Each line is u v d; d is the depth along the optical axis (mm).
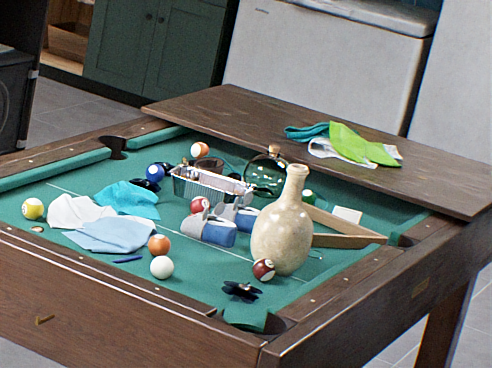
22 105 5583
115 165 3544
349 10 6261
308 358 2631
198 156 3704
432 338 4013
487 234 3690
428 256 3195
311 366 2667
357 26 6260
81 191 3295
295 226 2921
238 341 2522
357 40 6273
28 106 5603
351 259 3056
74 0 7712
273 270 2914
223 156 3800
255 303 2805
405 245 3275
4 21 5584
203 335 2561
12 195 3180
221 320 2590
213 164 3623
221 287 2857
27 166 3279
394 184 3578
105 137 3658
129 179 3452
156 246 2935
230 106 4075
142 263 2909
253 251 2978
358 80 6310
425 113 6152
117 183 3296
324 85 6408
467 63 6001
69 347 2743
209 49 6773
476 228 3545
